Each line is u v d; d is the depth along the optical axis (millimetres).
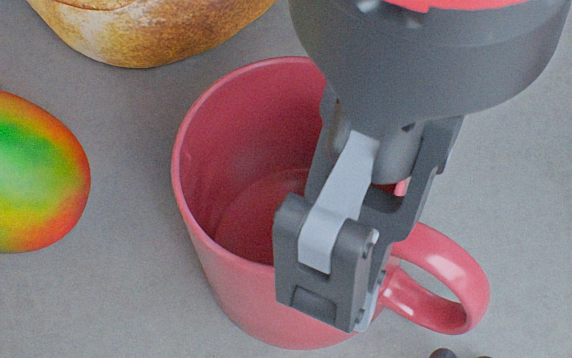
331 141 330
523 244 512
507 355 494
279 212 319
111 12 508
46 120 473
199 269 510
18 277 509
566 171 524
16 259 512
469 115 534
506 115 534
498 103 316
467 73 299
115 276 509
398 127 319
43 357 496
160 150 530
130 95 541
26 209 461
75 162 476
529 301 502
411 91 305
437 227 515
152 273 509
